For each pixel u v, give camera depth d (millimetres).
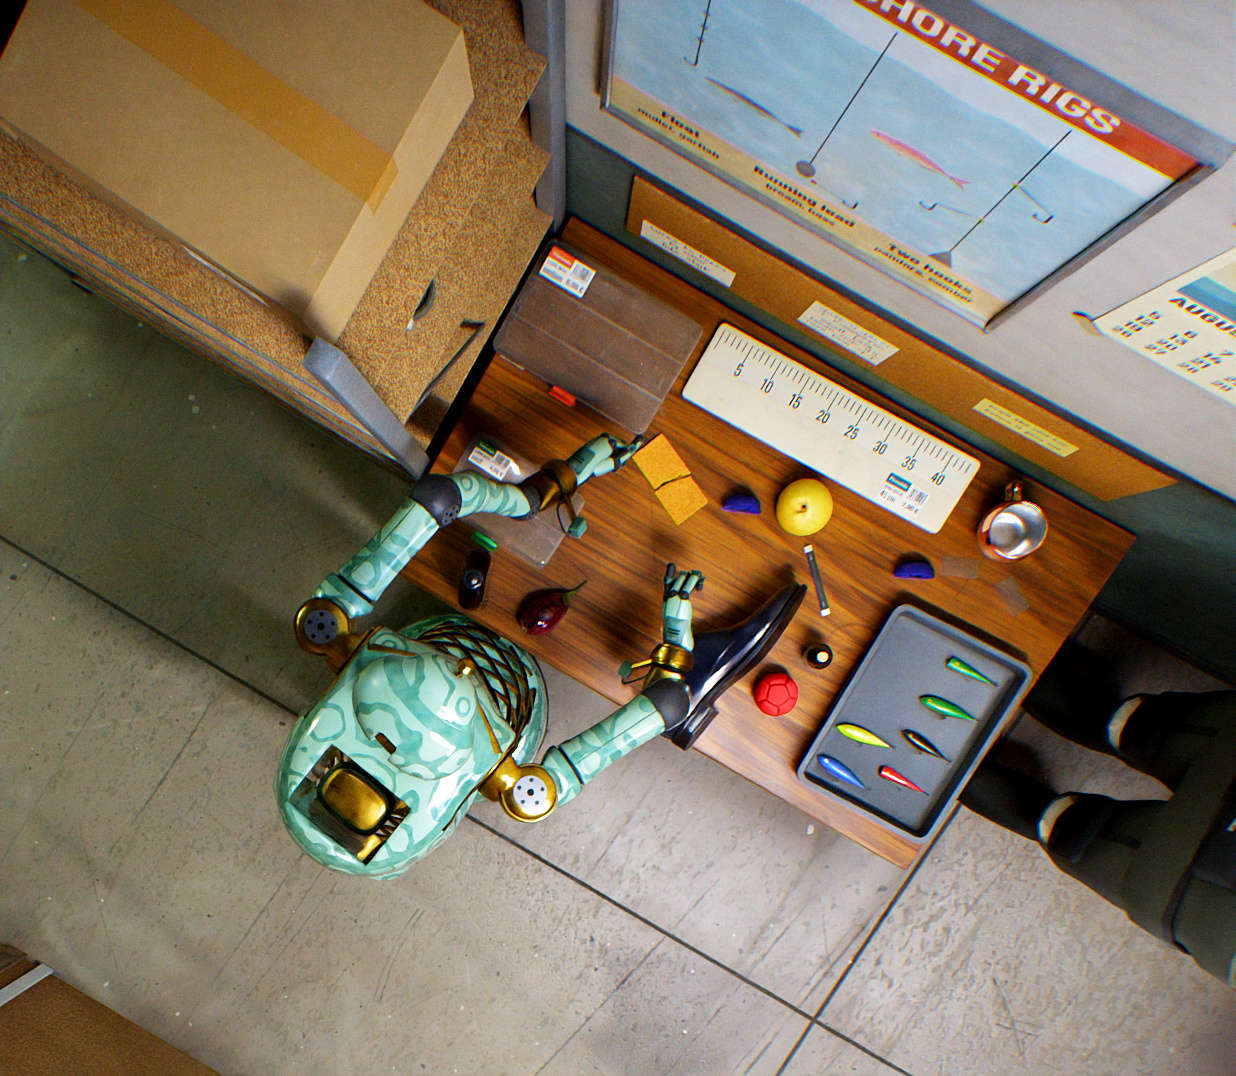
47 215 2037
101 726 3836
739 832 3713
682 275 2741
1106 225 1622
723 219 2316
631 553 2825
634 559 2826
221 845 3846
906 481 2751
